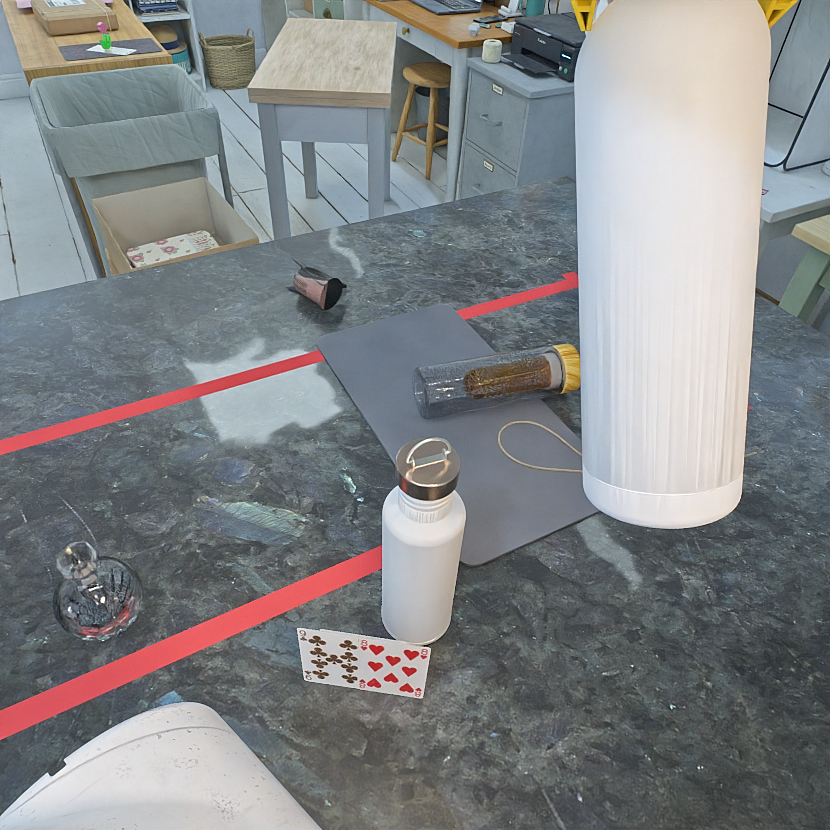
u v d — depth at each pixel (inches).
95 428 33.45
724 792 22.04
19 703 23.34
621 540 29.50
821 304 81.39
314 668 23.65
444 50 106.33
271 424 34.12
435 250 47.94
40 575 27.14
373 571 27.84
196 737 13.02
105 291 42.53
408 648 21.95
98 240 74.32
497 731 23.23
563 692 24.34
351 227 50.04
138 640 25.23
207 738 13.19
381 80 82.78
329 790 21.66
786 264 88.65
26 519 29.17
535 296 43.91
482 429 34.17
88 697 23.58
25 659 24.52
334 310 41.88
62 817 10.63
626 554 28.95
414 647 21.87
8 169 127.42
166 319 40.53
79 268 102.31
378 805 21.39
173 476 31.30
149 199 61.96
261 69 84.31
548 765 22.46
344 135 84.40
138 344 38.61
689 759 22.77
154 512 29.71
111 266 62.38
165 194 62.49
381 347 38.97
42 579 27.01
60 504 29.85
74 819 10.50
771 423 35.55
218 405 35.03
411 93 126.83
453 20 108.62
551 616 26.60
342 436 33.66
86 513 29.53
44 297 41.79
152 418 34.13
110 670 24.32
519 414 35.11
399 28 116.70
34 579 26.99
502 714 23.67
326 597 26.87
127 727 12.52
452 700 23.97
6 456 31.85
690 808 21.65
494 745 22.88
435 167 135.43
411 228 50.27
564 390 35.14
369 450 33.01
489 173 106.00
